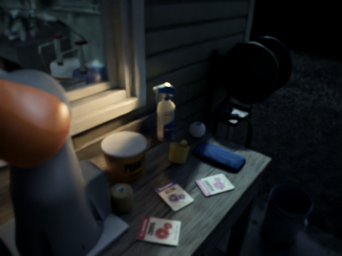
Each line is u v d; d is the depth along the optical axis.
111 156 0.824
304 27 6.858
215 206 0.813
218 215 0.782
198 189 0.877
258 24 7.665
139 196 0.840
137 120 1.152
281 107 3.597
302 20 6.803
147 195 0.845
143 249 0.675
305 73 5.065
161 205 0.809
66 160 0.596
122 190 0.779
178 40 1.266
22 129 0.410
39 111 0.434
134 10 0.988
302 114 3.409
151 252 0.668
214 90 1.762
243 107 1.905
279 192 1.727
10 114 0.401
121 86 1.133
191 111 1.603
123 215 0.771
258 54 1.417
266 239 1.694
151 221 0.748
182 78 1.406
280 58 1.582
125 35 1.019
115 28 1.019
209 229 0.736
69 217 0.591
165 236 0.706
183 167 0.978
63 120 0.479
